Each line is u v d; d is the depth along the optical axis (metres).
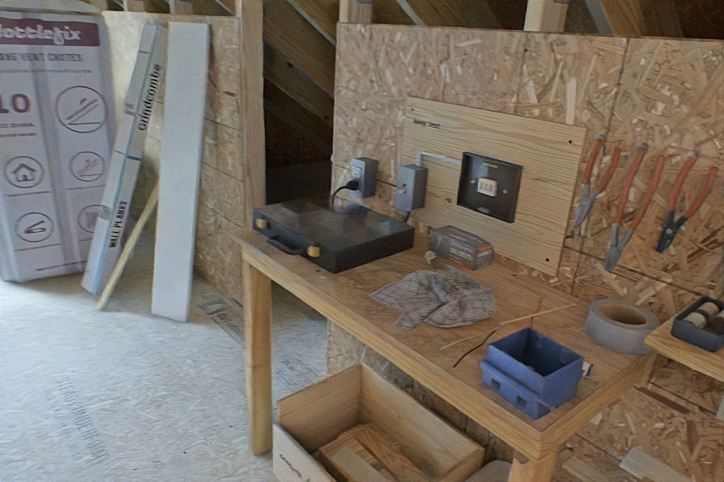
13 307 2.325
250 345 1.457
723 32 1.406
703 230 0.892
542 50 1.046
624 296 1.020
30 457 1.553
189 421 1.725
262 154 2.142
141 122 2.360
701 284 0.912
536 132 1.079
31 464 1.529
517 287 1.127
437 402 1.499
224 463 1.569
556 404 0.761
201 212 2.517
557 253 1.099
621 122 0.959
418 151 1.341
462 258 1.208
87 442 1.618
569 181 1.046
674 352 0.784
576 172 1.031
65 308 2.339
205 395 1.848
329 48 2.904
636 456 0.998
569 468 0.972
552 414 0.753
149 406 1.781
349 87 1.513
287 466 1.439
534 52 1.060
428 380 0.918
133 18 2.678
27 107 2.285
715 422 0.940
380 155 1.471
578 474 0.960
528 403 0.742
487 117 1.162
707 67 0.841
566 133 1.030
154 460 1.566
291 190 4.162
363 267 1.181
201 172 2.423
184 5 2.349
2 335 2.122
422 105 1.300
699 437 0.966
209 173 2.358
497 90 1.143
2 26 2.145
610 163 0.960
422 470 1.453
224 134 2.170
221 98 2.125
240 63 1.965
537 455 0.768
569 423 0.806
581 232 1.061
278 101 4.191
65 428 1.668
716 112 0.844
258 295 1.412
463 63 1.196
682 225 0.916
